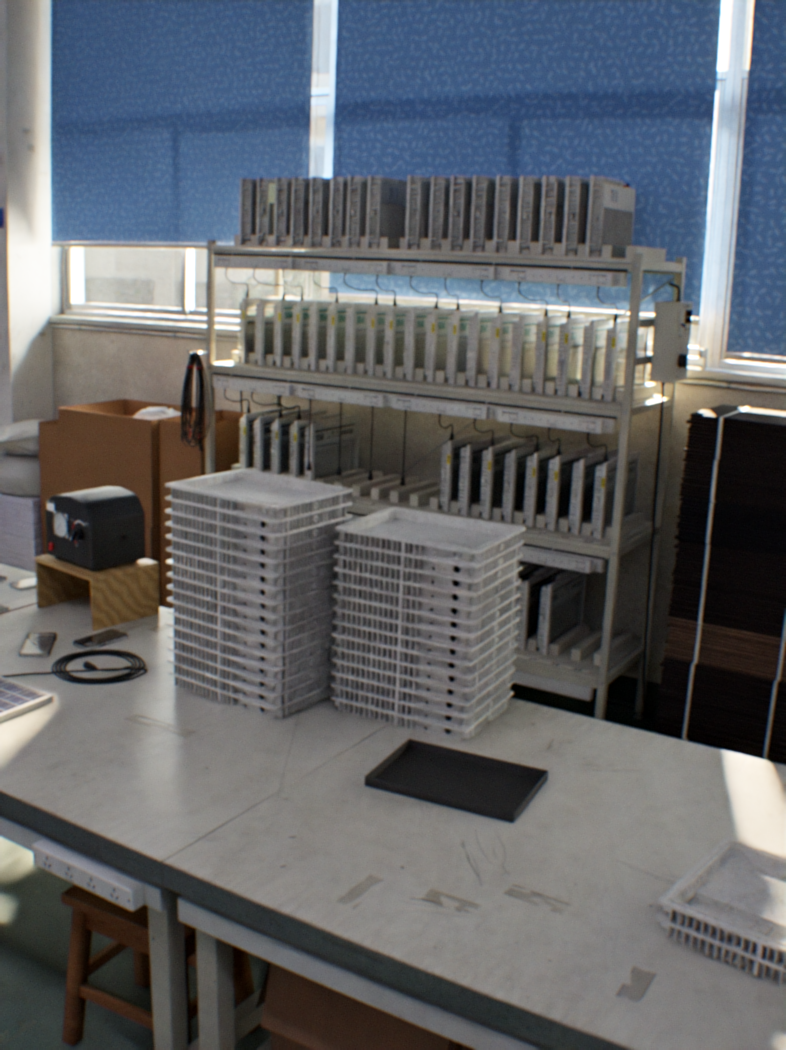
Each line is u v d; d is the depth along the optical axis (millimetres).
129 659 2955
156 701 2688
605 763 2440
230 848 2031
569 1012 1599
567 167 4303
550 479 4102
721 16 3876
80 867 2079
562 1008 1608
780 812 2228
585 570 3937
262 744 2478
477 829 2137
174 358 5646
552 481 4097
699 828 2158
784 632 3705
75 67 5583
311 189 4402
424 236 4241
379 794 2266
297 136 4941
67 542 3220
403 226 4447
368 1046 1963
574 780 2355
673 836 2126
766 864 1920
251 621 2588
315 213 4413
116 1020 2578
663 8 3980
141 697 2707
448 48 4471
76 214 5762
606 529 4029
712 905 1823
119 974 2754
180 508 2645
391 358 4353
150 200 5470
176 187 5367
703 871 1868
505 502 4232
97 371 5960
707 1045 1528
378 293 4870
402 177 4699
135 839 2045
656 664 4555
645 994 1643
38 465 5626
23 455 5702
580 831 2139
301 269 4343
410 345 4298
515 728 2614
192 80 5196
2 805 2208
